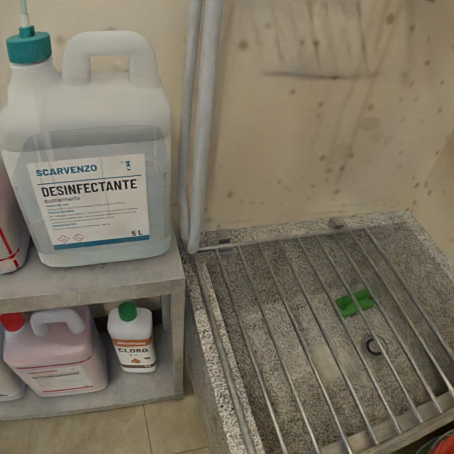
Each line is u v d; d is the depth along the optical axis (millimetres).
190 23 376
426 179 801
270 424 667
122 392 755
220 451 485
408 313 832
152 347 720
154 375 801
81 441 706
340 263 869
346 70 530
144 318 670
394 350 832
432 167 777
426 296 768
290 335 838
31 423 710
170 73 459
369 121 622
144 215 400
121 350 702
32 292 398
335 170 691
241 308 879
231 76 488
